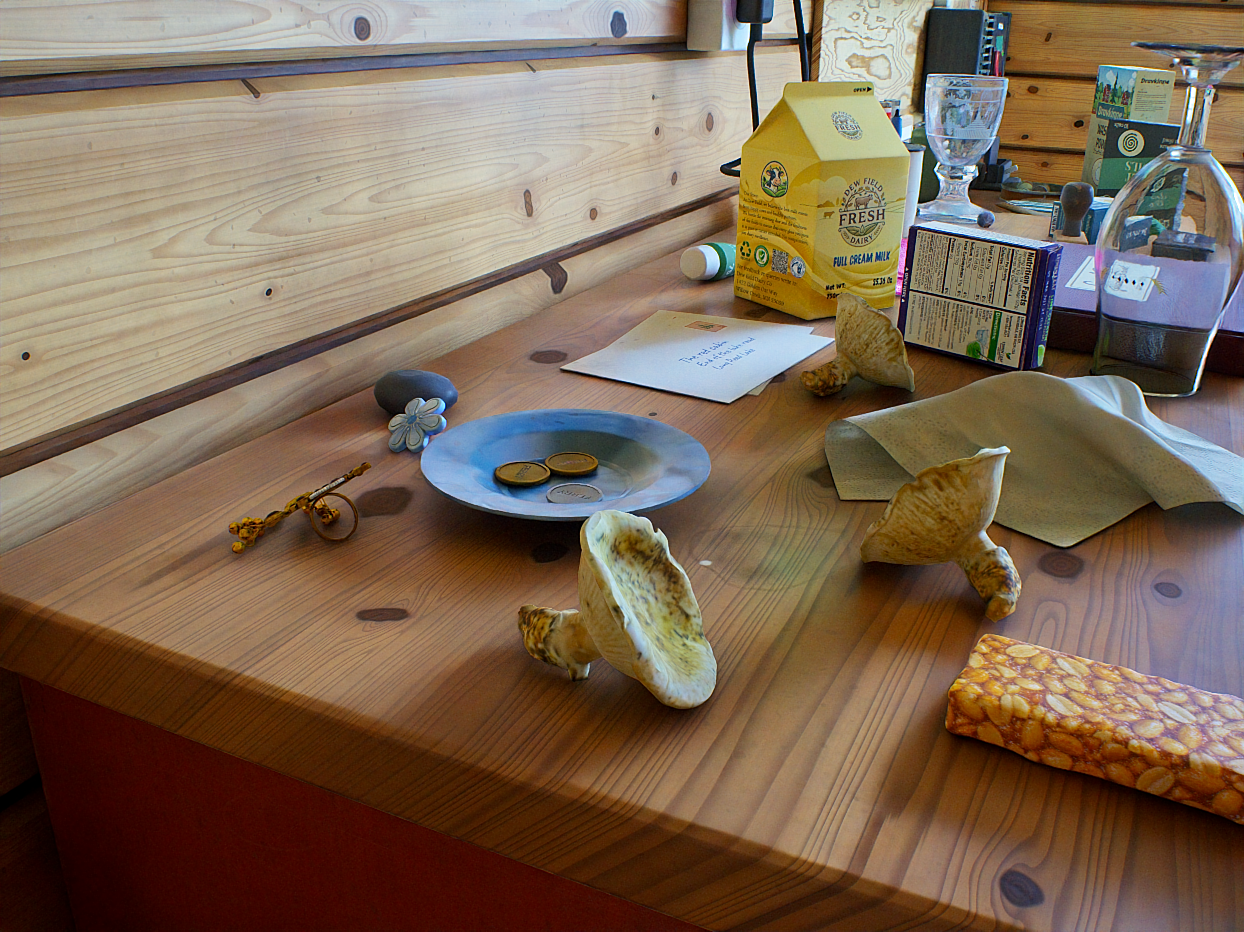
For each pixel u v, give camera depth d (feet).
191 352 1.647
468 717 1.057
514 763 0.995
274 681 1.104
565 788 0.969
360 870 1.229
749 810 0.943
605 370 2.049
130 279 1.521
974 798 0.963
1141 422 1.768
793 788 0.971
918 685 1.125
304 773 1.108
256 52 1.658
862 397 1.960
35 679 1.266
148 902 1.447
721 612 1.253
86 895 1.512
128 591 1.263
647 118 2.924
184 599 1.250
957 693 1.030
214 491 1.525
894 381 1.925
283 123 1.731
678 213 3.344
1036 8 6.963
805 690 1.112
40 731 1.419
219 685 1.119
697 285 2.717
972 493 1.254
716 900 0.931
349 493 1.530
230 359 1.722
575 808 0.964
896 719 1.070
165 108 1.520
